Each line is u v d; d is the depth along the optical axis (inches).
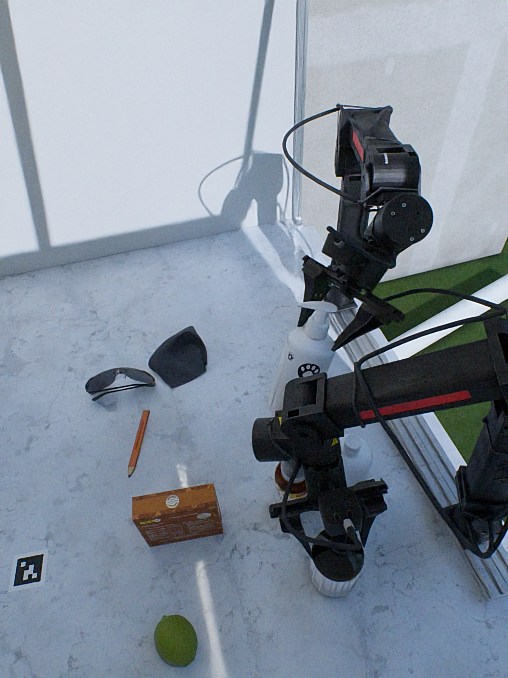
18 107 40.21
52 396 40.35
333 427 21.80
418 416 36.11
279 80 44.56
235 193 52.08
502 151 85.56
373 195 23.67
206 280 49.73
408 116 74.67
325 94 68.06
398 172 23.84
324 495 22.97
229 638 27.84
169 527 29.57
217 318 45.85
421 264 101.63
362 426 21.50
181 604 29.17
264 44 41.94
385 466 34.74
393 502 32.91
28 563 31.18
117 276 50.80
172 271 50.97
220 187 51.03
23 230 48.39
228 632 28.05
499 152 85.52
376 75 68.27
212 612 28.80
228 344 43.51
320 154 74.91
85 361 42.85
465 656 26.77
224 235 55.00
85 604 29.40
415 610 28.41
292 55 43.26
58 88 40.01
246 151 48.84
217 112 45.13
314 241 53.69
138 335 44.77
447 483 32.45
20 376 41.99
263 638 27.77
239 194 52.31
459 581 29.37
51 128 42.12
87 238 51.08
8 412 39.43
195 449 36.35
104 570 30.70
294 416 21.65
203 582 29.96
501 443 21.15
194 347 42.46
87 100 41.28
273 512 25.62
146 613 28.92
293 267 50.56
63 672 27.07
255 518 32.56
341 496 22.80
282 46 42.47
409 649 27.10
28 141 42.38
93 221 49.82
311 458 24.37
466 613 28.19
